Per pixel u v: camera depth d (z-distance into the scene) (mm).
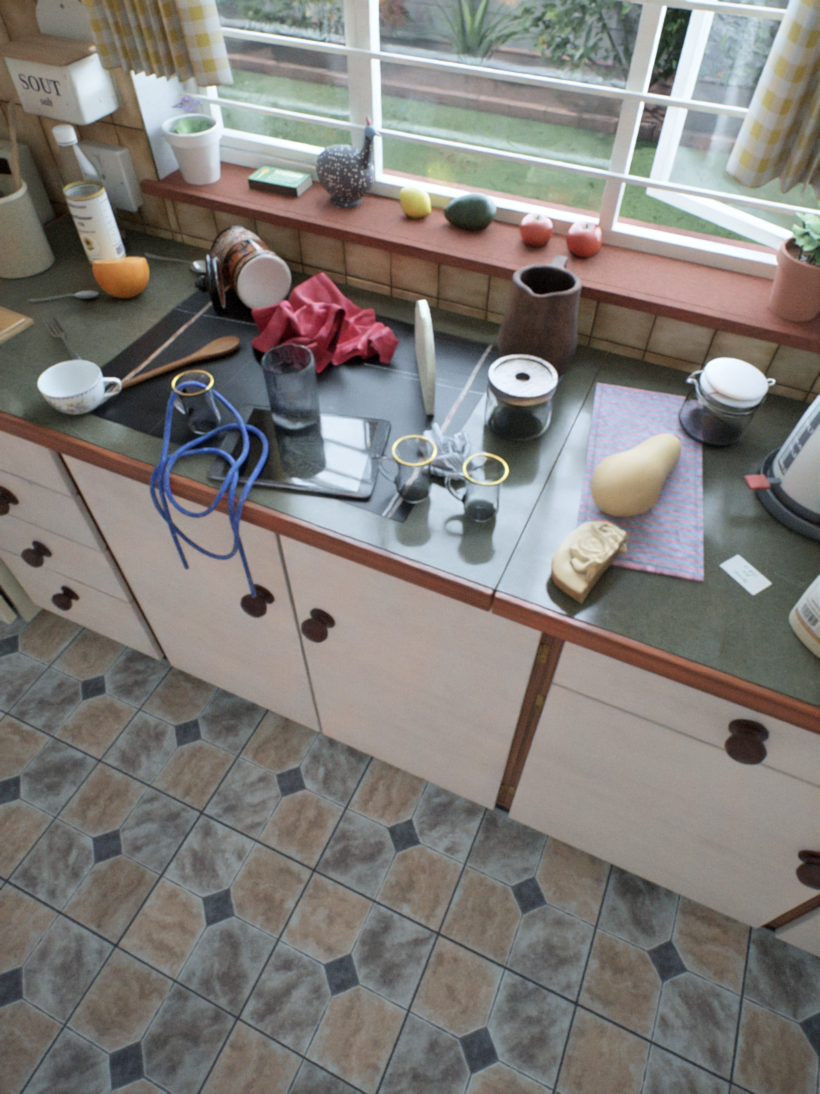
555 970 1415
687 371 1223
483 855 1556
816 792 968
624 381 1202
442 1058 1322
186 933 1453
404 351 1251
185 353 1242
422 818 1607
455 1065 1315
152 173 1406
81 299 1353
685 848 1263
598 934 1458
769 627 881
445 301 1331
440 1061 1319
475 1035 1345
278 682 1527
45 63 1188
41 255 1399
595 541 908
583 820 1365
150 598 1493
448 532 978
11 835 1576
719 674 838
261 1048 1329
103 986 1391
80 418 1128
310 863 1543
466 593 930
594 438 1101
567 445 1096
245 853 1555
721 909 1389
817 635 837
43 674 1838
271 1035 1342
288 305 1199
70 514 1359
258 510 1003
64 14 1238
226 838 1575
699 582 925
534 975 1410
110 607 1638
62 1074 1301
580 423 1130
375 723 1460
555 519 995
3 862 1539
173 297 1361
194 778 1663
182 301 1352
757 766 983
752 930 1465
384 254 1313
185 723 1753
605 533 905
